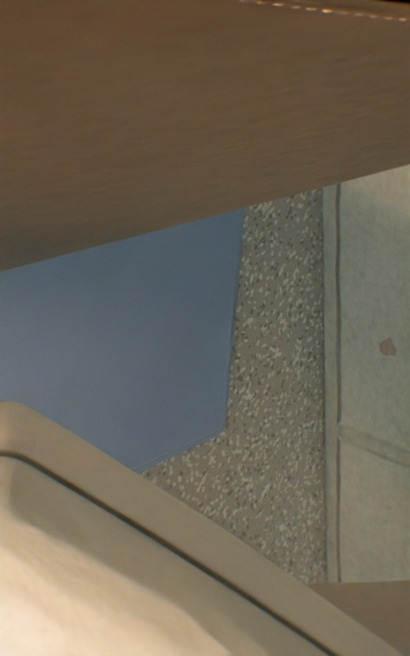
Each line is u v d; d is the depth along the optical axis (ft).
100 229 1.415
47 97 0.778
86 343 2.211
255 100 0.864
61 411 2.213
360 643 0.219
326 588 0.596
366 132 1.052
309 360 2.722
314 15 0.685
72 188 1.104
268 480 2.734
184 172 1.110
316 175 1.263
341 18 0.698
